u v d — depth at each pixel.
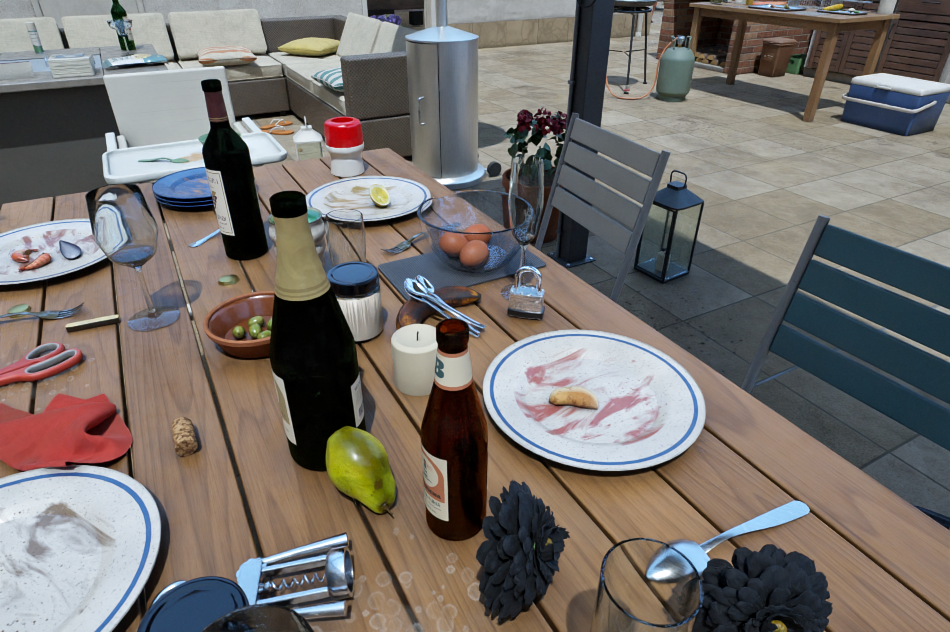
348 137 1.413
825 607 0.463
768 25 6.530
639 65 7.120
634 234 1.433
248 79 4.738
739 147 4.295
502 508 0.486
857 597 0.531
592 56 2.277
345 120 1.458
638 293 2.506
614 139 1.499
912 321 0.933
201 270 1.050
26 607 0.514
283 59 4.946
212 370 0.806
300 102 4.646
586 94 2.344
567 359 0.821
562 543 0.516
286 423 0.632
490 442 0.693
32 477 0.623
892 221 3.166
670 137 4.506
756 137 4.516
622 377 0.789
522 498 0.499
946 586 0.540
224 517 0.601
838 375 1.028
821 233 1.037
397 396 0.765
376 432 0.706
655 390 0.763
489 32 8.129
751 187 3.595
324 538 0.581
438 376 0.497
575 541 0.579
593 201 1.573
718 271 2.677
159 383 0.782
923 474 1.660
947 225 3.124
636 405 0.741
